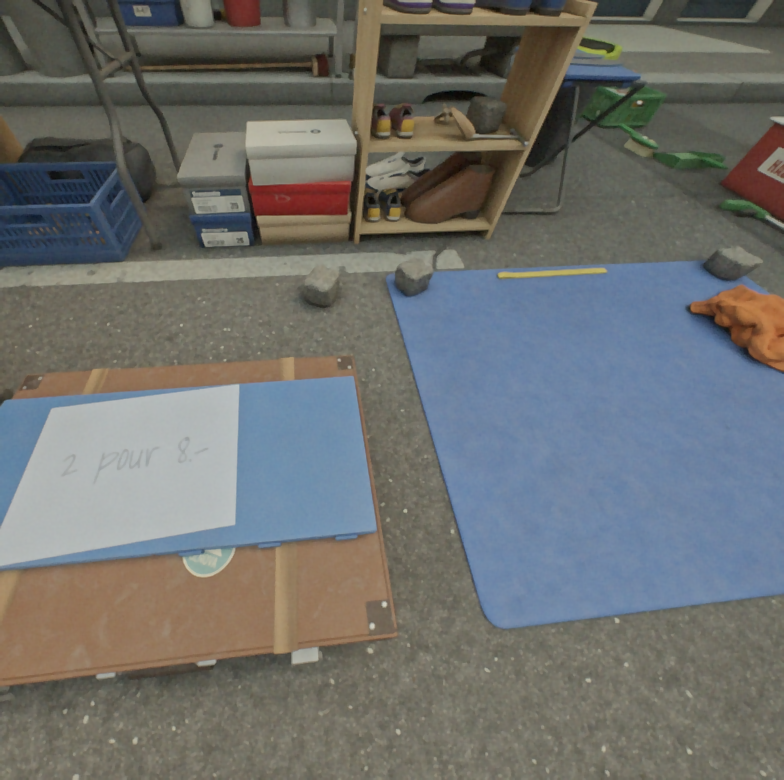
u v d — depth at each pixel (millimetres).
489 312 947
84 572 406
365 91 839
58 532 415
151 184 1286
